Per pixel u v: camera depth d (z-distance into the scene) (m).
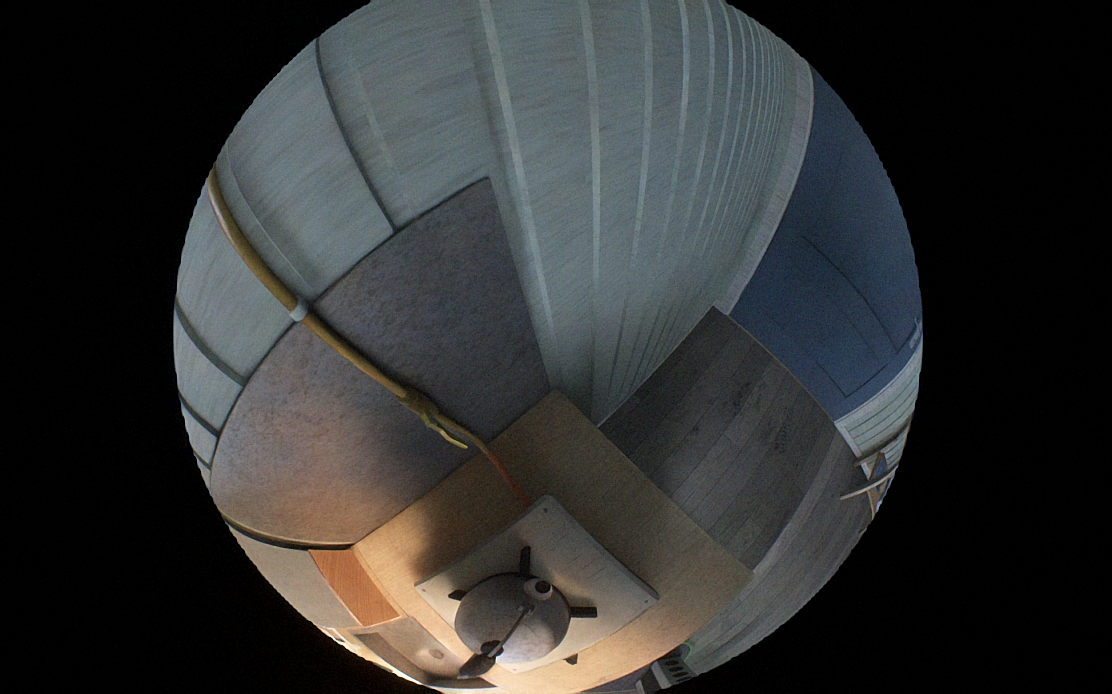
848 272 0.719
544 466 0.481
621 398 1.288
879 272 0.535
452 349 0.279
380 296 0.186
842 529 0.681
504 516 0.442
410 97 0.116
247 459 0.142
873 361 0.713
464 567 0.343
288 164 0.090
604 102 0.204
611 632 0.263
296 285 0.143
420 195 0.168
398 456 0.330
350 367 0.201
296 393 0.170
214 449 0.102
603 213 0.316
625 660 0.251
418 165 0.152
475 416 0.405
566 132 0.207
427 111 0.130
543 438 0.506
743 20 0.137
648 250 0.464
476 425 0.426
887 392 0.615
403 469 0.360
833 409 1.081
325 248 0.141
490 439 0.503
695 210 0.499
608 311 0.511
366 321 0.189
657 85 0.219
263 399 0.144
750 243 1.129
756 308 1.323
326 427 0.213
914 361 0.331
